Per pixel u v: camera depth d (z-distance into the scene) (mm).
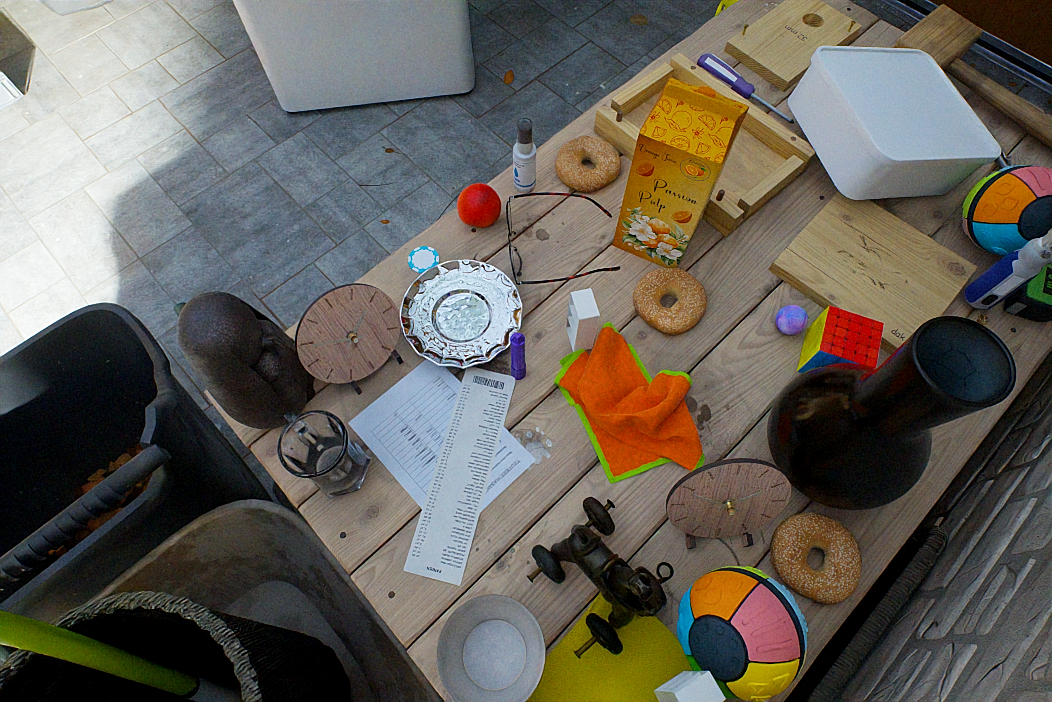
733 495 598
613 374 708
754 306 771
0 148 2208
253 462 1717
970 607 630
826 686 693
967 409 454
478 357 720
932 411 474
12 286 1962
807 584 609
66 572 946
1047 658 483
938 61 872
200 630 954
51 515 1488
